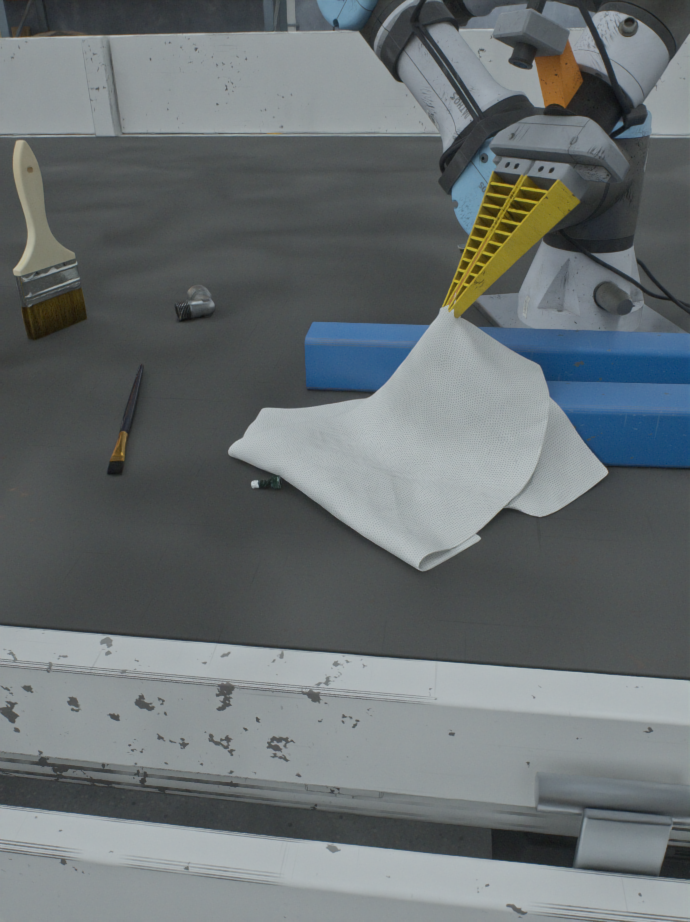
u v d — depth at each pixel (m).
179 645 0.437
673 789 0.370
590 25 0.510
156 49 2.107
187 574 0.492
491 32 1.986
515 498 0.545
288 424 0.658
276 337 0.840
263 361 0.784
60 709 0.439
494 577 0.484
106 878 0.390
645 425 0.573
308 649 0.434
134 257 1.121
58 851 0.388
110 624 0.453
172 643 0.438
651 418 0.570
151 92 2.162
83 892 0.398
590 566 0.492
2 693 0.439
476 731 0.405
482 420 0.568
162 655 0.430
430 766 0.422
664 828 0.359
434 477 0.578
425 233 1.209
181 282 1.014
